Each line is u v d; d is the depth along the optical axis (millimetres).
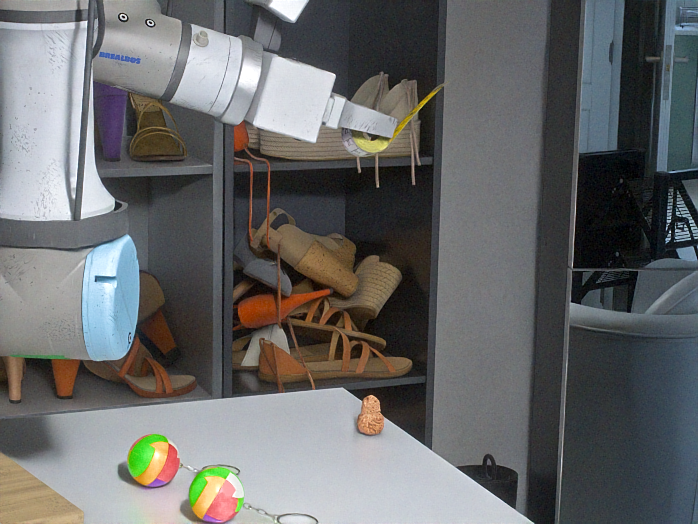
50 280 1080
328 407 1452
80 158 1052
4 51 1061
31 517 1127
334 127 1253
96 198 1094
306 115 1233
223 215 2374
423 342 2559
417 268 2563
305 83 1227
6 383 2463
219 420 1407
